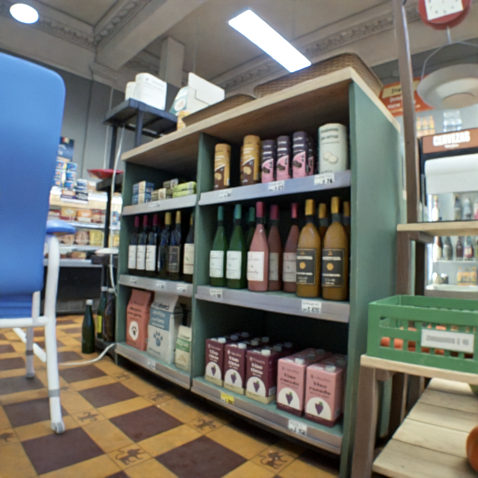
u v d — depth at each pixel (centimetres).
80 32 469.0
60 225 103.4
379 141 98.4
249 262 109.2
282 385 96.3
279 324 149.4
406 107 113.2
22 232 90.0
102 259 183.2
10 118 77.3
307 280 93.9
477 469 64.1
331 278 88.4
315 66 97.5
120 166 540.4
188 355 127.6
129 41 439.8
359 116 86.2
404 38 114.1
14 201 85.1
